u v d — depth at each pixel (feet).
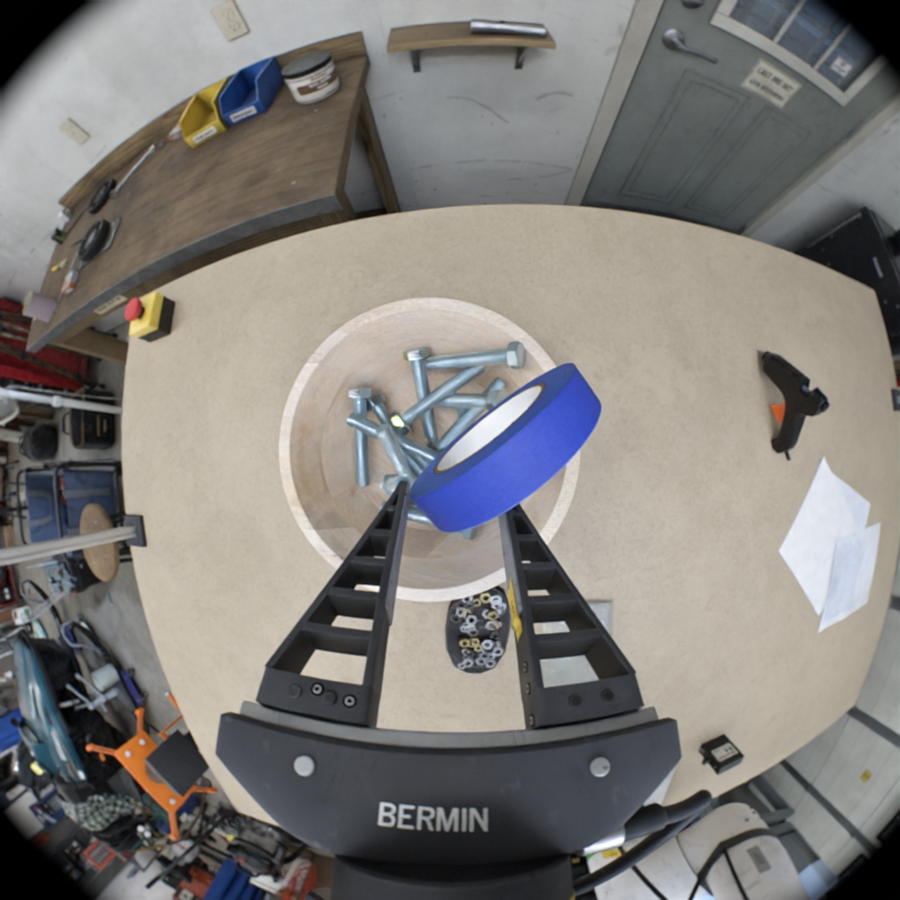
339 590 0.352
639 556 1.248
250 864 2.347
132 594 4.379
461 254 1.315
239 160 1.349
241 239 1.591
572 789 0.167
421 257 1.321
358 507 1.129
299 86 1.175
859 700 1.910
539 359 0.953
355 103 1.359
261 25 0.831
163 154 1.415
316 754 0.184
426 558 1.055
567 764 0.187
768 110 1.191
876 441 1.169
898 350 1.916
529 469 0.423
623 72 1.426
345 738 0.219
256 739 0.182
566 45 1.292
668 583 1.237
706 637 1.215
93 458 4.508
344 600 0.352
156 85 0.902
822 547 1.182
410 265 1.322
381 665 0.308
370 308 1.323
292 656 0.287
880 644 1.951
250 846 2.714
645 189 3.021
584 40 1.206
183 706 1.316
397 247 1.328
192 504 1.337
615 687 0.255
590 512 1.263
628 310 1.279
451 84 1.801
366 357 1.070
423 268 1.319
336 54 1.292
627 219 1.290
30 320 2.276
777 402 1.231
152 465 1.356
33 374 2.775
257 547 1.315
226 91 1.148
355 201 3.363
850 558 1.156
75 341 2.051
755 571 1.212
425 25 1.141
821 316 1.221
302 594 1.301
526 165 2.896
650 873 0.547
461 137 2.486
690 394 1.257
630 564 1.249
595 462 1.268
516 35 1.107
